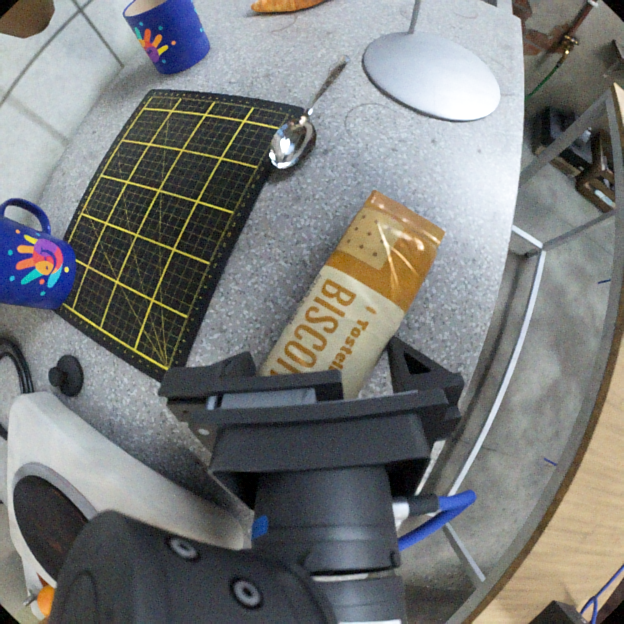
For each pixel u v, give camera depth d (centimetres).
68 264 23.5
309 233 23.7
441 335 22.2
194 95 26.0
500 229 22.7
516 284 108.1
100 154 26.5
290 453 9.5
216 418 10.7
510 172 23.2
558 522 22.1
